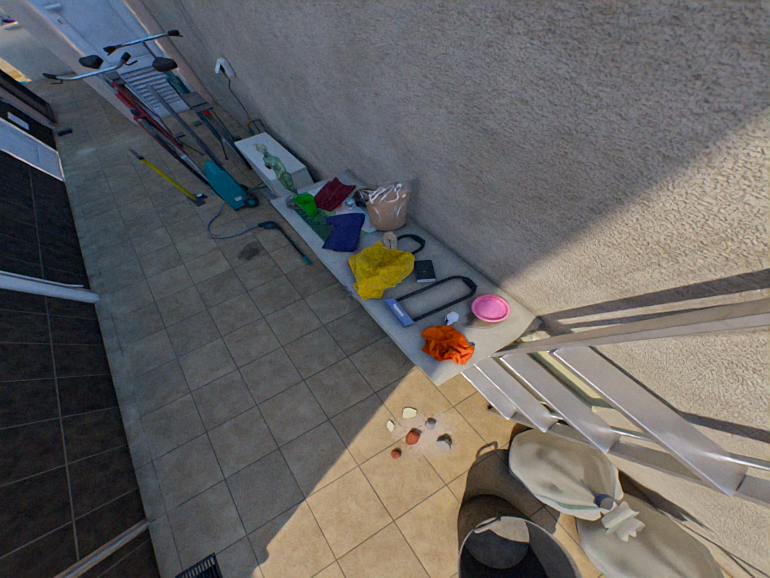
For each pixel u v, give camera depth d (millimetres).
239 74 1494
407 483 1184
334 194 1057
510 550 1047
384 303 827
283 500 1186
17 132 2573
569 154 378
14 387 1144
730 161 262
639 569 819
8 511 894
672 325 339
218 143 2759
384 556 1068
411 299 827
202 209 2242
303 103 1041
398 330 778
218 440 1329
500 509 983
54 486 1026
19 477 969
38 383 1226
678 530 874
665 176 310
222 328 1650
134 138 2941
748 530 684
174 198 2345
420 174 729
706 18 217
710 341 408
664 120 278
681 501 871
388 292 846
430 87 491
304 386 1433
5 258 1534
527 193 486
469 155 534
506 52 351
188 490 1231
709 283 353
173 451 1319
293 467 1247
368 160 934
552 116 361
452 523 1104
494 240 671
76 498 1052
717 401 476
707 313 320
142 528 1157
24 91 3290
